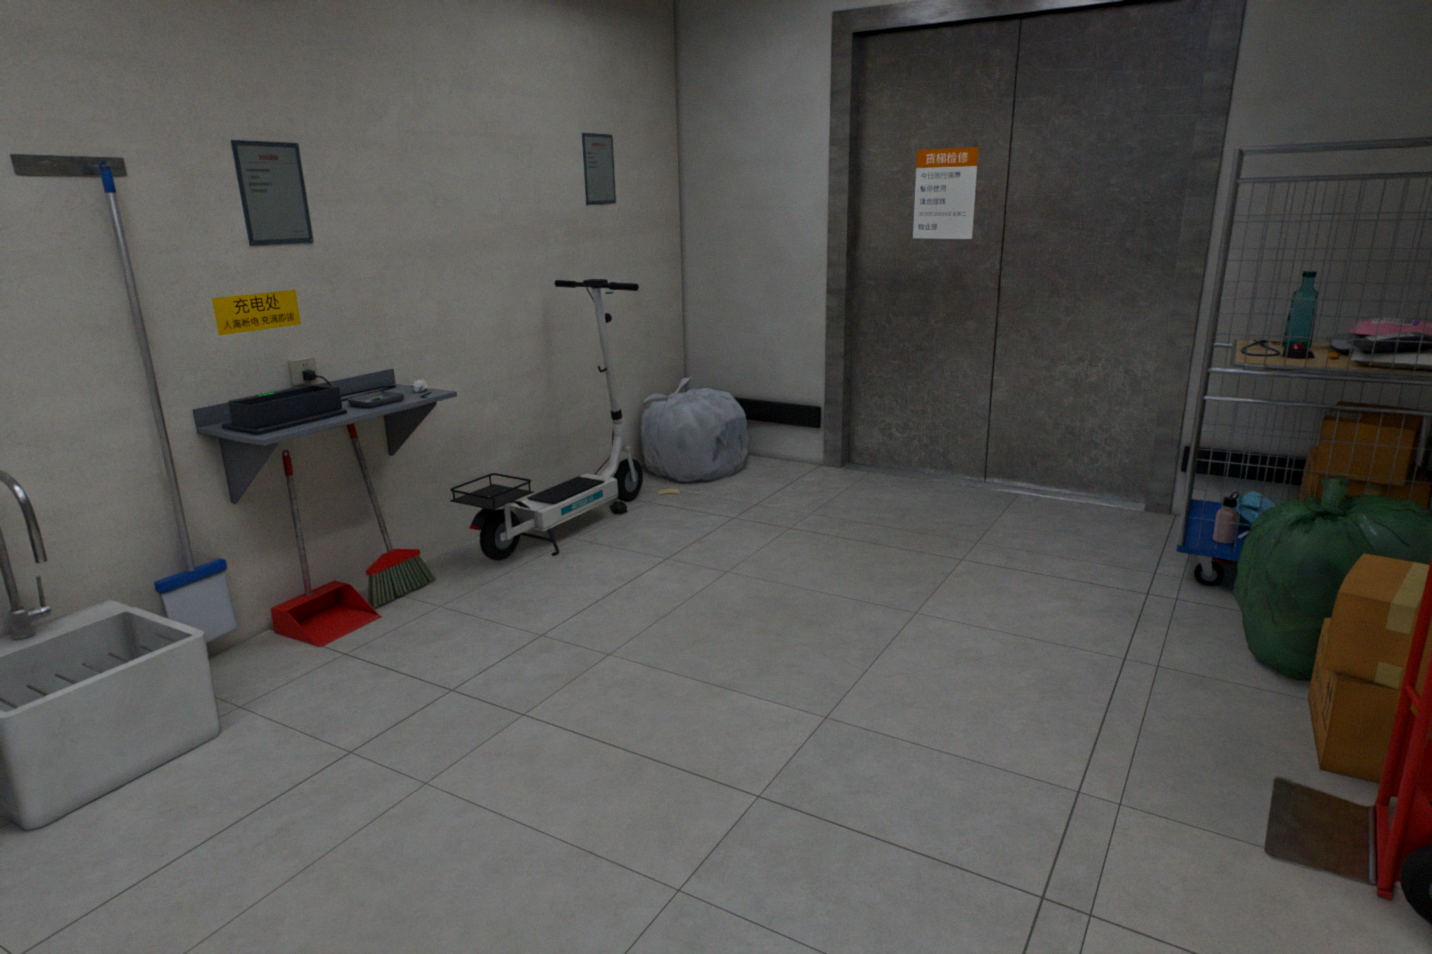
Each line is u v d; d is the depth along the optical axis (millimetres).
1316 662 2737
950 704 2787
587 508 4226
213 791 2457
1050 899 2033
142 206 2802
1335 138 3671
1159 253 4155
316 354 3364
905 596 3521
